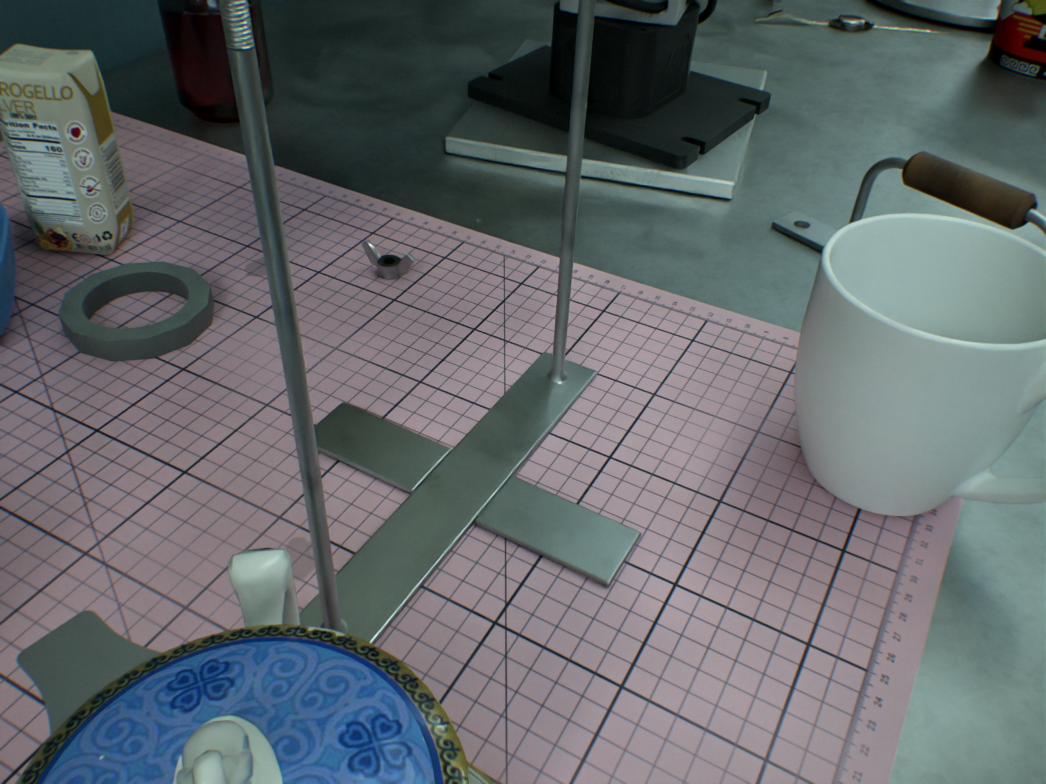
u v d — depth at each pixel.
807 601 0.352
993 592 0.362
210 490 0.386
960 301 0.389
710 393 0.443
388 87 0.719
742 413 0.433
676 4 0.597
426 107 0.693
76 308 0.460
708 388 0.446
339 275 0.512
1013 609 0.356
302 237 0.542
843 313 0.334
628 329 0.481
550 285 0.511
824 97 0.724
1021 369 0.317
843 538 0.376
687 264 0.537
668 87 0.649
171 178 0.590
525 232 0.560
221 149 0.623
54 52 0.476
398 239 0.544
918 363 0.320
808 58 0.786
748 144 0.659
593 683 0.322
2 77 0.457
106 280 0.479
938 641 0.344
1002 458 0.419
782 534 0.377
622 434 0.419
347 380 0.443
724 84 0.685
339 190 0.586
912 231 0.379
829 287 0.340
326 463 0.400
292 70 0.737
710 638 0.337
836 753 0.306
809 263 0.541
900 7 0.869
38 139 0.472
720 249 0.550
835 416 0.355
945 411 0.328
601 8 0.614
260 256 0.524
